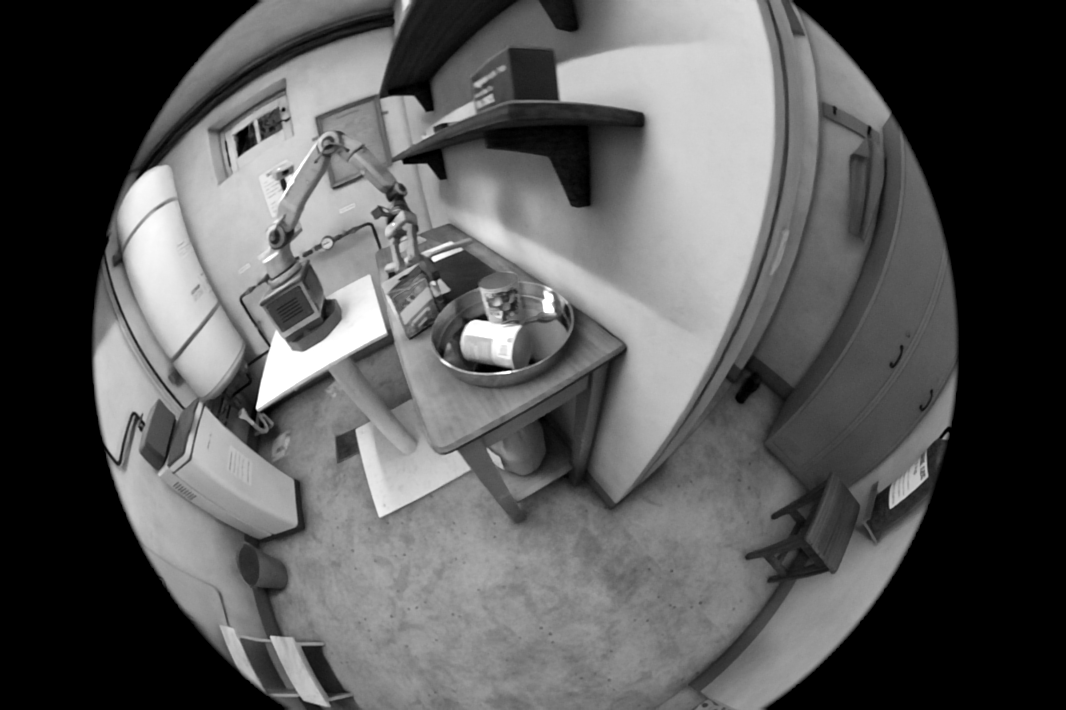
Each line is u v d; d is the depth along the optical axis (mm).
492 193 704
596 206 407
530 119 189
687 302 337
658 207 306
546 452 1026
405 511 1052
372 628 577
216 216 690
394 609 678
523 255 720
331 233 1293
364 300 818
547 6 158
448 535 970
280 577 597
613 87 241
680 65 149
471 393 453
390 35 665
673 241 313
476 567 860
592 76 251
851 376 488
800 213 629
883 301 284
